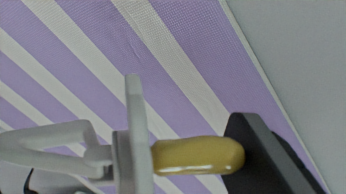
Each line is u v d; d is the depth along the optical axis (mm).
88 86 212
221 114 201
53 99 234
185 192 304
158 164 78
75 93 222
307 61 160
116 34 171
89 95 220
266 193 73
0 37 195
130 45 175
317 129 197
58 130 88
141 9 154
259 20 148
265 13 145
